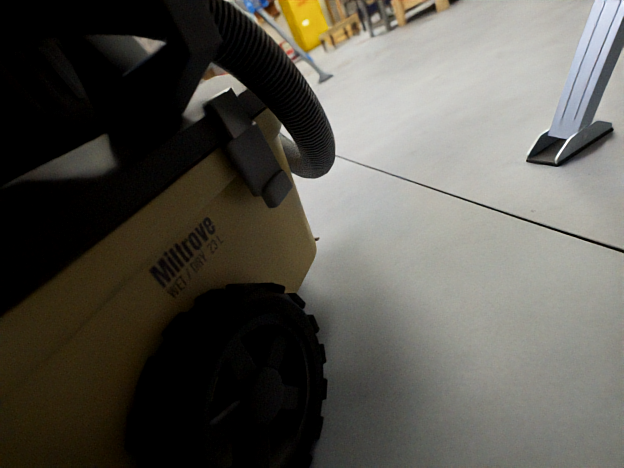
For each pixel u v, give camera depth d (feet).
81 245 0.641
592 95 1.615
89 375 0.686
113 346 0.729
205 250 0.968
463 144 2.363
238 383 0.906
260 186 1.068
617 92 2.034
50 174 0.694
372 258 1.786
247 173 1.027
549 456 0.849
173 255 0.870
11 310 0.564
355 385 1.232
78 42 0.741
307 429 1.146
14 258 0.559
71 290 0.636
